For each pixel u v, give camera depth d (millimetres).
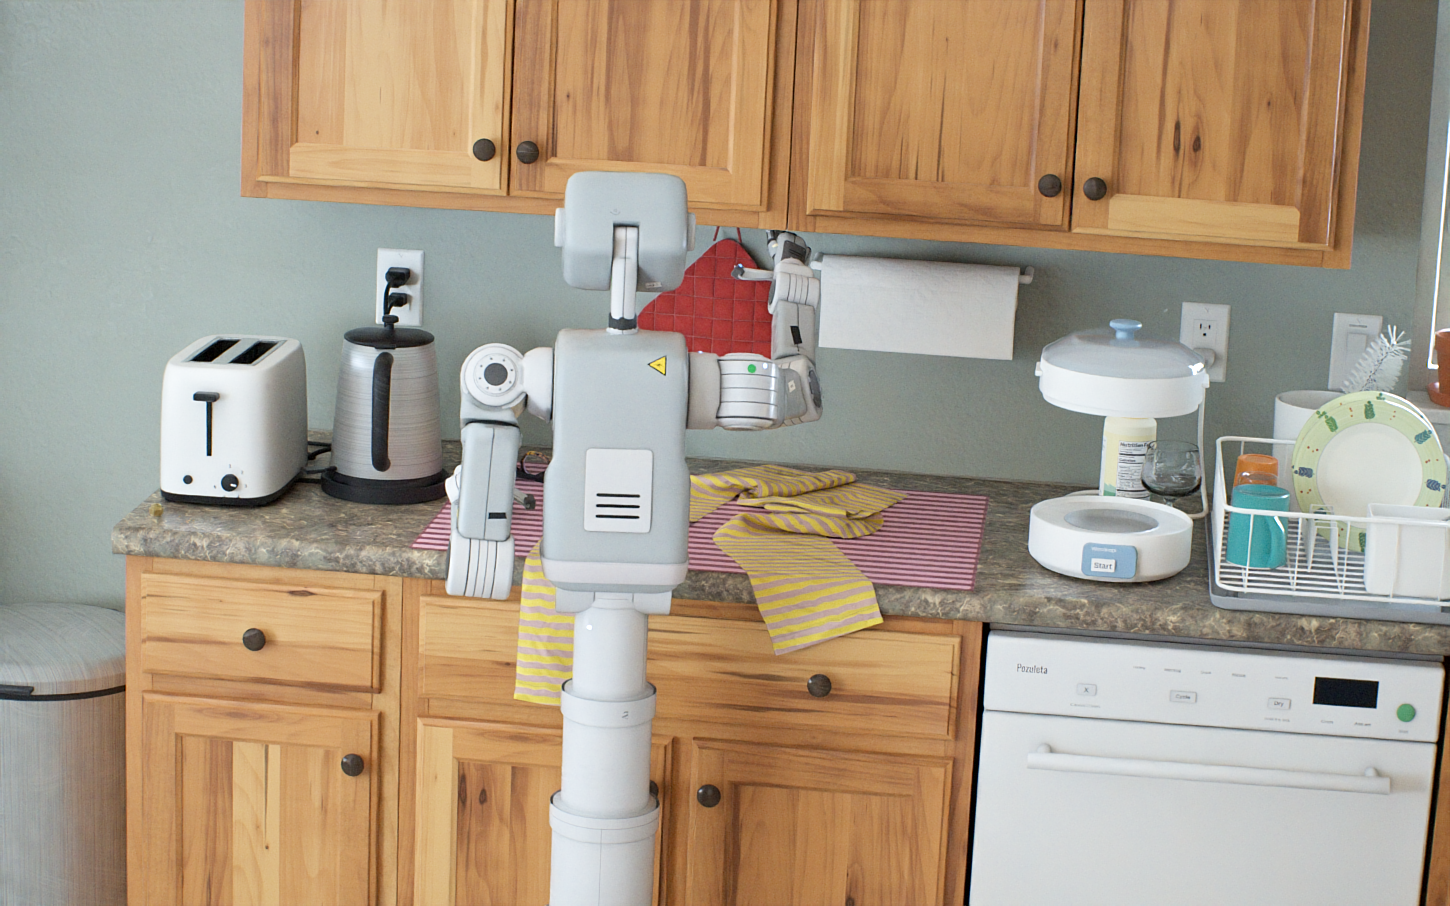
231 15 4910
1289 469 4736
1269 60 4430
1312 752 4334
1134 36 4444
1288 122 4445
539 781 4459
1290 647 4345
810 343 4399
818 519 4554
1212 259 4513
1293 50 4423
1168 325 4848
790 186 4560
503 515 4046
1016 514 4734
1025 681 4355
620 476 4040
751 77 4512
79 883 4827
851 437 4942
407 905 4537
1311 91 4425
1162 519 4490
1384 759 4324
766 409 4087
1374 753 4324
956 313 4765
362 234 4962
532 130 4564
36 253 5030
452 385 4998
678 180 4082
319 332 5004
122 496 5101
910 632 4358
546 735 4437
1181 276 4829
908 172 4523
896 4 4473
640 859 4175
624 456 4035
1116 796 4379
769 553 4458
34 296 5046
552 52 4539
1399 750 4319
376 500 4619
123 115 4965
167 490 4572
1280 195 4469
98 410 5074
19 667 4743
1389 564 4276
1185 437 4882
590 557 4059
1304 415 4704
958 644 4345
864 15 4482
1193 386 4359
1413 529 4261
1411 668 4290
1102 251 4528
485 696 4433
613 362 4021
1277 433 4753
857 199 4532
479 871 4499
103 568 5131
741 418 4081
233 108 4942
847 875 4437
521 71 4548
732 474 4876
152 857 4546
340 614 4432
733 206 4559
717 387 4080
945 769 4382
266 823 4521
